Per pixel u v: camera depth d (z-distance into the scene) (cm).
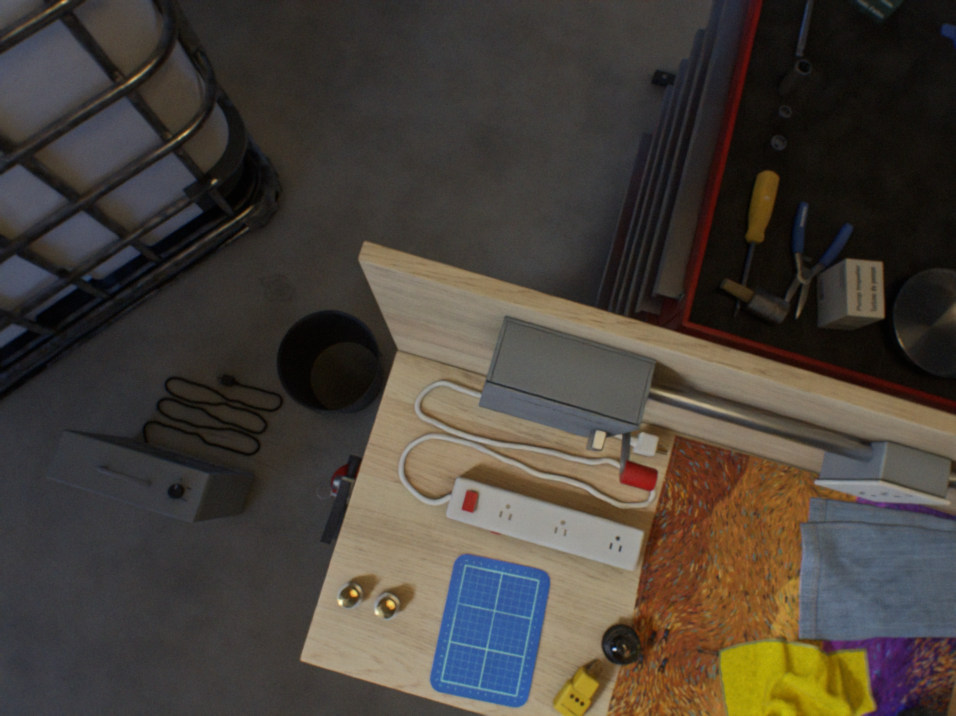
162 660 170.9
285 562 176.4
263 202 181.9
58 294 163.1
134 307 183.9
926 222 96.5
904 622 90.9
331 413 183.3
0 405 179.3
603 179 198.1
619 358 60.3
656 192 119.5
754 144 97.2
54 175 125.6
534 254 193.3
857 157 97.7
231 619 173.4
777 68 99.4
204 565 175.3
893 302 91.6
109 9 106.4
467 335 73.3
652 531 93.3
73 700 168.2
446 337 77.7
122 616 172.2
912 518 94.9
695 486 94.6
